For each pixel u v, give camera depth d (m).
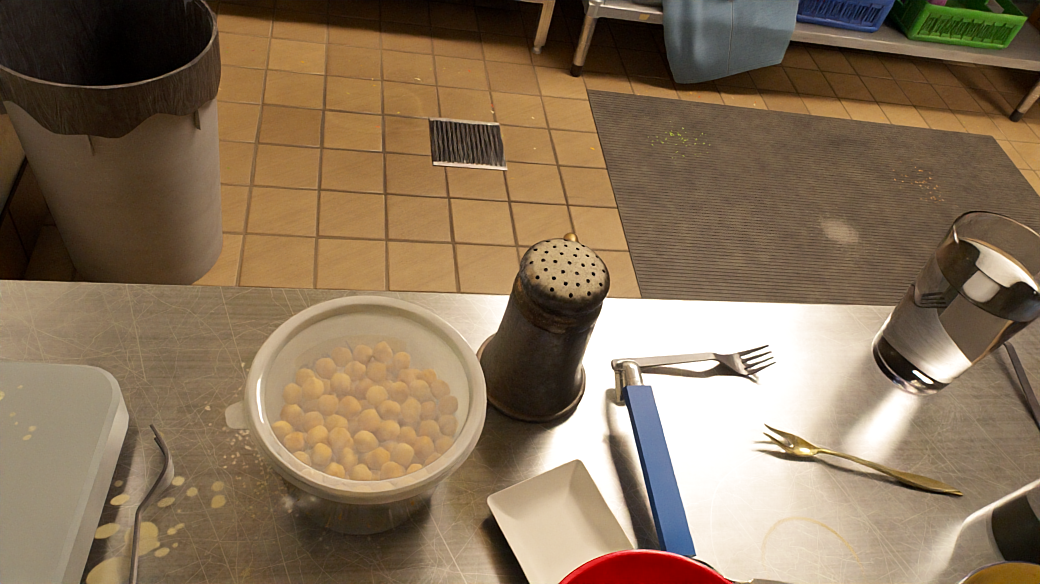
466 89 2.264
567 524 0.446
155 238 1.450
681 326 0.568
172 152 1.332
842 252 2.118
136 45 1.482
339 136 2.010
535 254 0.432
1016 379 0.605
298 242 1.743
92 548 0.385
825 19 2.429
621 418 0.503
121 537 0.392
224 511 0.411
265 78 2.104
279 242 1.732
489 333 0.526
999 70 3.107
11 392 0.387
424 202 1.912
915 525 0.496
